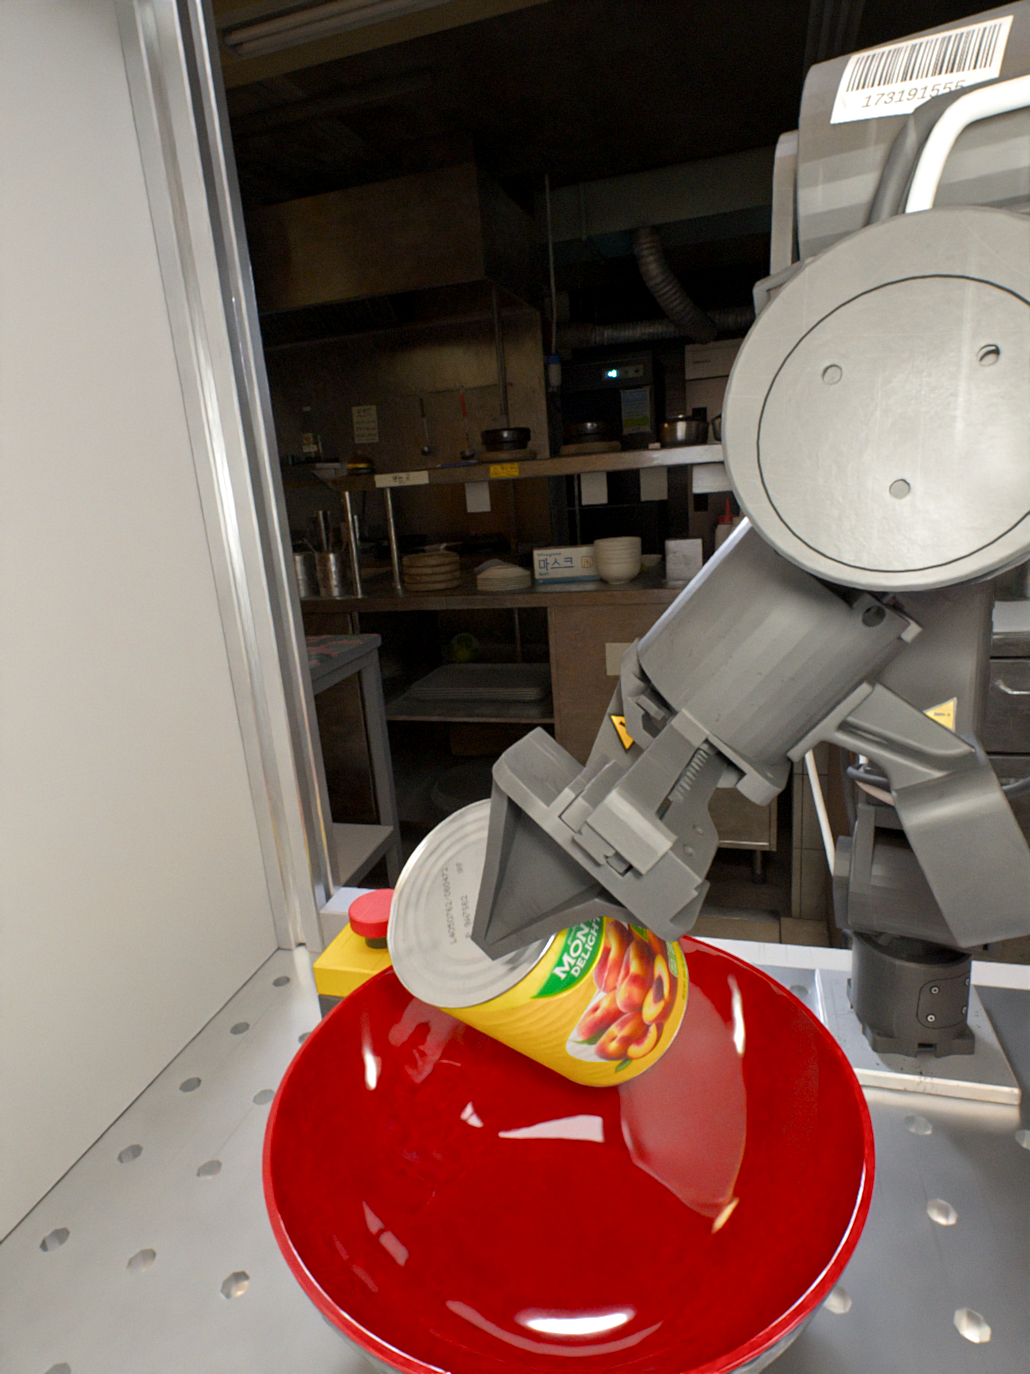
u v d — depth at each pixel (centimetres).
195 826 51.1
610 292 636.2
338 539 471.7
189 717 50.6
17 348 38.6
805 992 51.2
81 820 42.3
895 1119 40.5
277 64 235.9
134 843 46.0
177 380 49.6
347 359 442.8
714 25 270.7
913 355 12.9
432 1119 38.7
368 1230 32.5
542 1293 32.3
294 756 55.2
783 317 13.8
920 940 42.4
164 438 48.4
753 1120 35.8
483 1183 37.1
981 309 12.4
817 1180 30.8
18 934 38.5
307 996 54.2
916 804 20.5
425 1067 40.1
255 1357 31.7
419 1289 31.3
